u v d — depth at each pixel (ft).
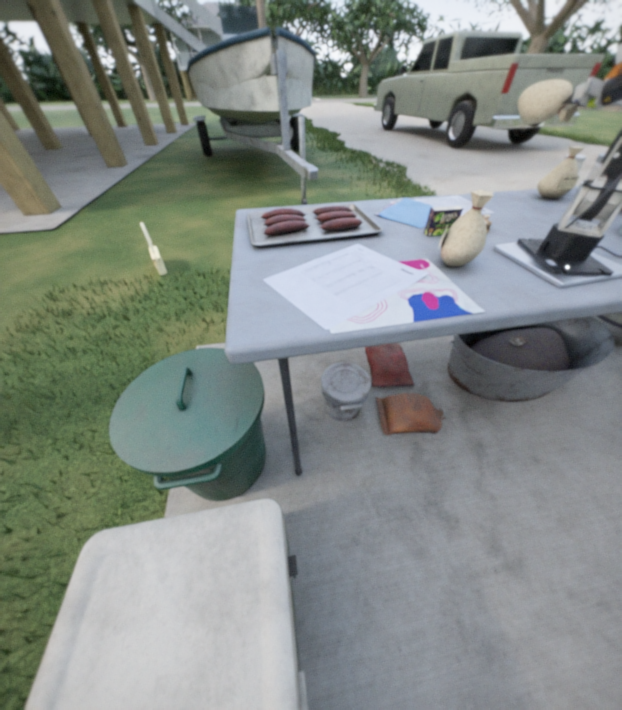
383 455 3.493
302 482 3.267
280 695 1.323
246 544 1.772
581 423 3.784
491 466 3.375
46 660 1.414
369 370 4.536
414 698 2.108
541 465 3.376
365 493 3.170
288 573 1.775
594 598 2.502
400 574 2.642
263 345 1.522
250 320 1.671
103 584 1.638
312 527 2.933
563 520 2.950
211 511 1.913
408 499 3.119
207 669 1.393
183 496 3.172
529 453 3.487
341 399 3.366
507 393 3.834
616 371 4.453
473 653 2.270
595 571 2.640
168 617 1.532
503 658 2.248
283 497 3.150
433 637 2.339
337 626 2.393
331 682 2.169
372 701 2.100
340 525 2.943
